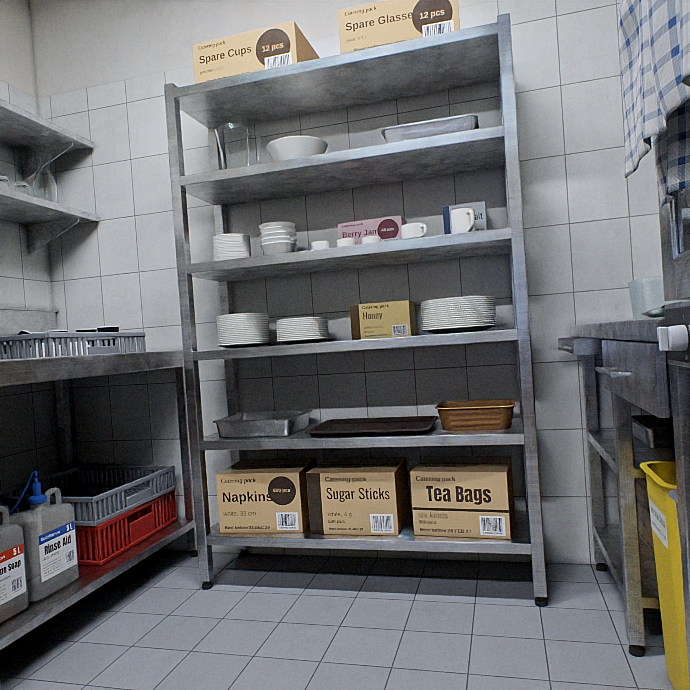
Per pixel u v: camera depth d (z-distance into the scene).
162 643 1.758
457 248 1.952
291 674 1.545
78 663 1.675
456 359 2.225
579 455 2.121
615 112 2.053
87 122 2.619
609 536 1.953
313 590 2.063
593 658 1.523
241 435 2.136
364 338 2.115
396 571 2.181
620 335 1.223
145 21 2.536
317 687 1.478
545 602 1.828
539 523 1.818
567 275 2.111
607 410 2.091
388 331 2.091
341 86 2.106
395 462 2.135
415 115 2.236
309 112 2.321
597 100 2.067
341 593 2.023
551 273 2.126
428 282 2.243
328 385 2.362
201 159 2.478
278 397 2.421
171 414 2.555
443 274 2.228
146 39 2.537
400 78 2.074
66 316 2.682
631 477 1.505
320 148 2.113
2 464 2.378
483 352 2.198
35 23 2.685
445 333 1.983
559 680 1.438
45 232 2.552
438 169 2.125
